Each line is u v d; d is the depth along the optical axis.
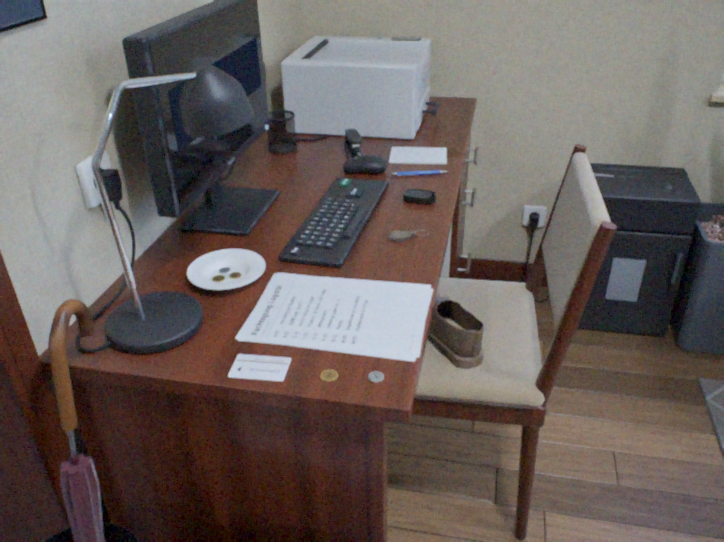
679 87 2.062
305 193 1.544
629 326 2.238
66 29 1.031
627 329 2.246
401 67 1.738
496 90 2.186
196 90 0.983
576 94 2.139
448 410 1.394
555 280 1.367
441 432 1.881
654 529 1.589
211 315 1.119
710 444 1.819
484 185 2.371
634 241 2.074
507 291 1.653
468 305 1.603
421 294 1.158
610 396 1.994
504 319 1.550
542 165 2.287
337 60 1.804
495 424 1.903
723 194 2.207
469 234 2.487
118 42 1.171
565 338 1.258
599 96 2.127
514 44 2.099
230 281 1.203
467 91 2.208
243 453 1.049
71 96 1.058
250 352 1.029
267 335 1.064
